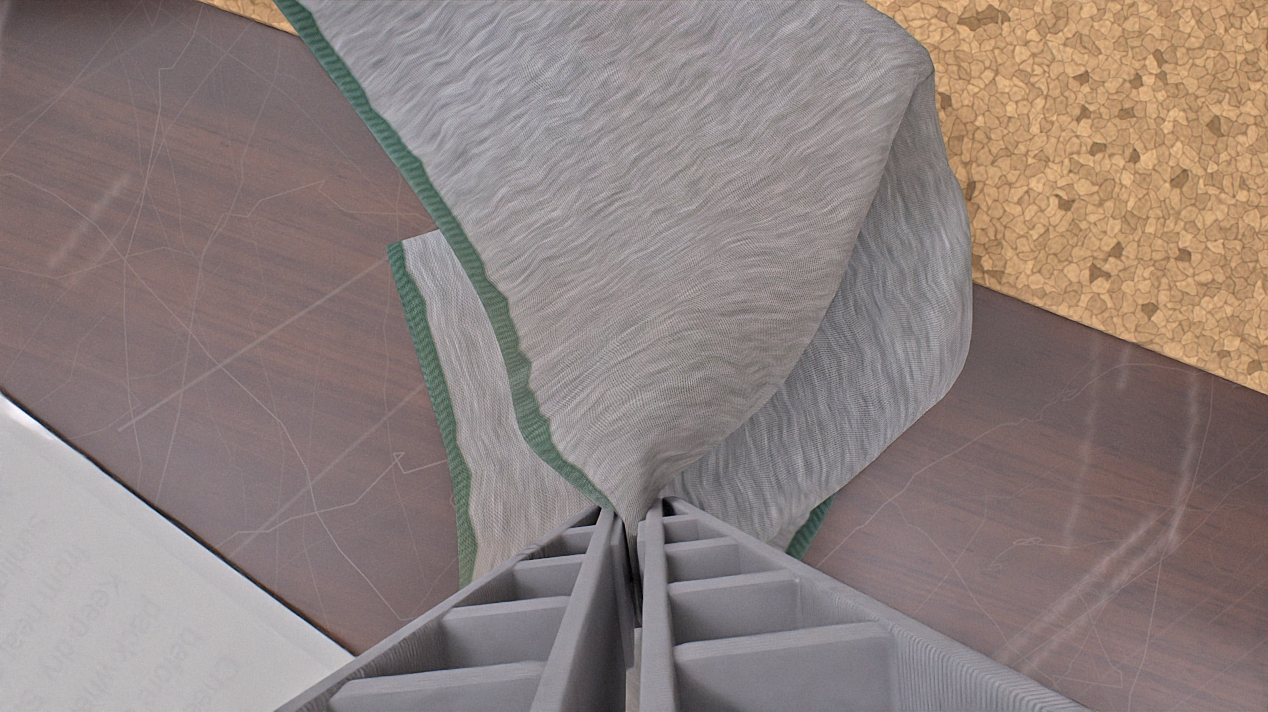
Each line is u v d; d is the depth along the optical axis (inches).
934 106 5.73
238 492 6.04
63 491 5.95
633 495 3.61
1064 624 6.22
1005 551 6.18
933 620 6.19
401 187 5.96
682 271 4.79
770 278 4.52
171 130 5.90
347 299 5.99
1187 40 5.94
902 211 5.43
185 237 5.94
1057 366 6.12
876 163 4.88
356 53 5.77
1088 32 5.92
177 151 5.91
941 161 5.59
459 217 5.84
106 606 6.00
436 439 6.05
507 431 5.60
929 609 6.19
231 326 5.98
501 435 5.61
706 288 4.45
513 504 5.36
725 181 5.36
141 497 6.02
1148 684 6.26
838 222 4.79
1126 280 6.01
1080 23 5.92
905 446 6.13
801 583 2.30
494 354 5.72
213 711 6.05
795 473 5.27
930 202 5.42
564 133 5.74
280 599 6.08
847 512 6.14
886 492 6.14
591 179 5.68
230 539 6.05
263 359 6.00
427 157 5.87
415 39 5.74
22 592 5.98
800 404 5.32
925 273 5.27
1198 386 6.16
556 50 5.71
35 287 5.93
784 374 4.57
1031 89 5.93
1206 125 5.97
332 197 5.95
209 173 5.92
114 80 5.88
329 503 6.05
